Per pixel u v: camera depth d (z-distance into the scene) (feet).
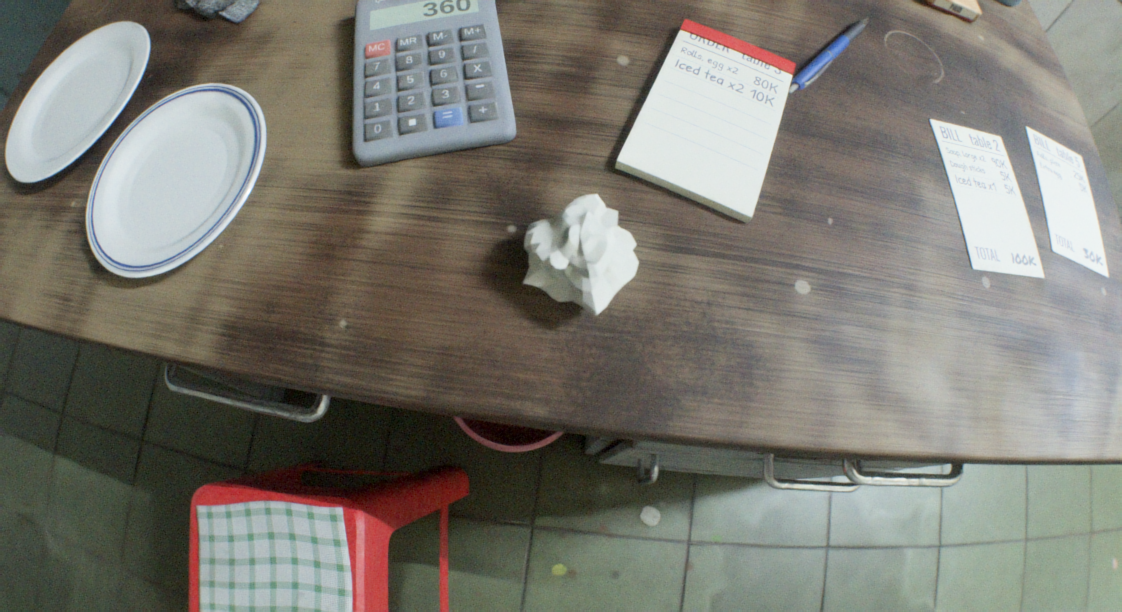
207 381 3.353
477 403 0.867
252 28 1.148
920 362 0.896
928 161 1.046
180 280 0.928
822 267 0.953
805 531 3.108
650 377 0.884
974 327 0.920
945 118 1.094
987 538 3.043
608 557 3.068
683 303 0.925
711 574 3.032
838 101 1.088
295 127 1.040
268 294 0.920
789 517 3.138
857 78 1.116
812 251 0.963
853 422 0.861
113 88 1.076
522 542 3.091
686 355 0.896
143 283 0.925
